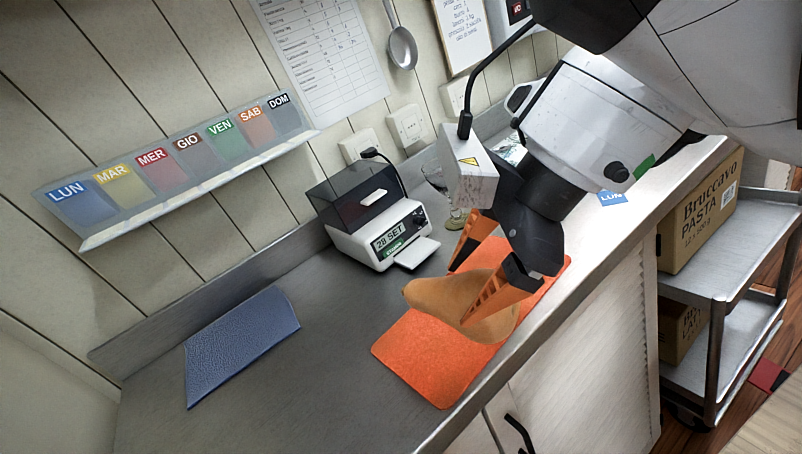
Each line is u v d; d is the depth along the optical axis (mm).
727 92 126
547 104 225
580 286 516
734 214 976
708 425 983
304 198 822
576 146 214
